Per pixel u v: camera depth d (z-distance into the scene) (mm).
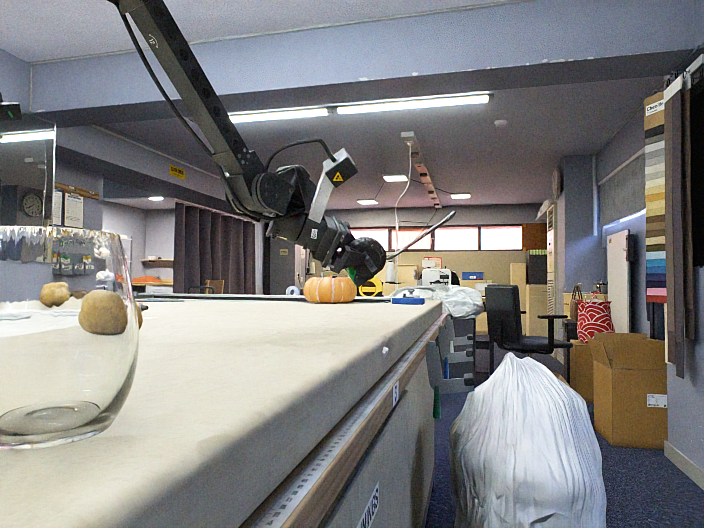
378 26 2595
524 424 1196
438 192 7613
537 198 8093
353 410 515
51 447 235
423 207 9064
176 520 210
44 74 3132
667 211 2341
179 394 346
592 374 3660
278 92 2776
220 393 350
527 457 1155
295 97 2849
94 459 220
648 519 1858
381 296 2066
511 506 1155
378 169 6081
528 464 1146
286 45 2723
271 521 276
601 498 1173
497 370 1363
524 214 8626
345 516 540
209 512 236
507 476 1154
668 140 2332
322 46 2670
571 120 4199
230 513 257
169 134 4681
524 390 1253
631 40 2291
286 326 873
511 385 1275
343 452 393
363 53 2611
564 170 5361
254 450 285
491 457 1211
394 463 888
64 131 3956
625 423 2677
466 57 2477
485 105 3857
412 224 9111
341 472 385
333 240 817
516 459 1159
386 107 3804
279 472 323
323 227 832
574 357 3759
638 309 4166
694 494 2082
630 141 4126
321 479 337
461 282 8419
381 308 1473
